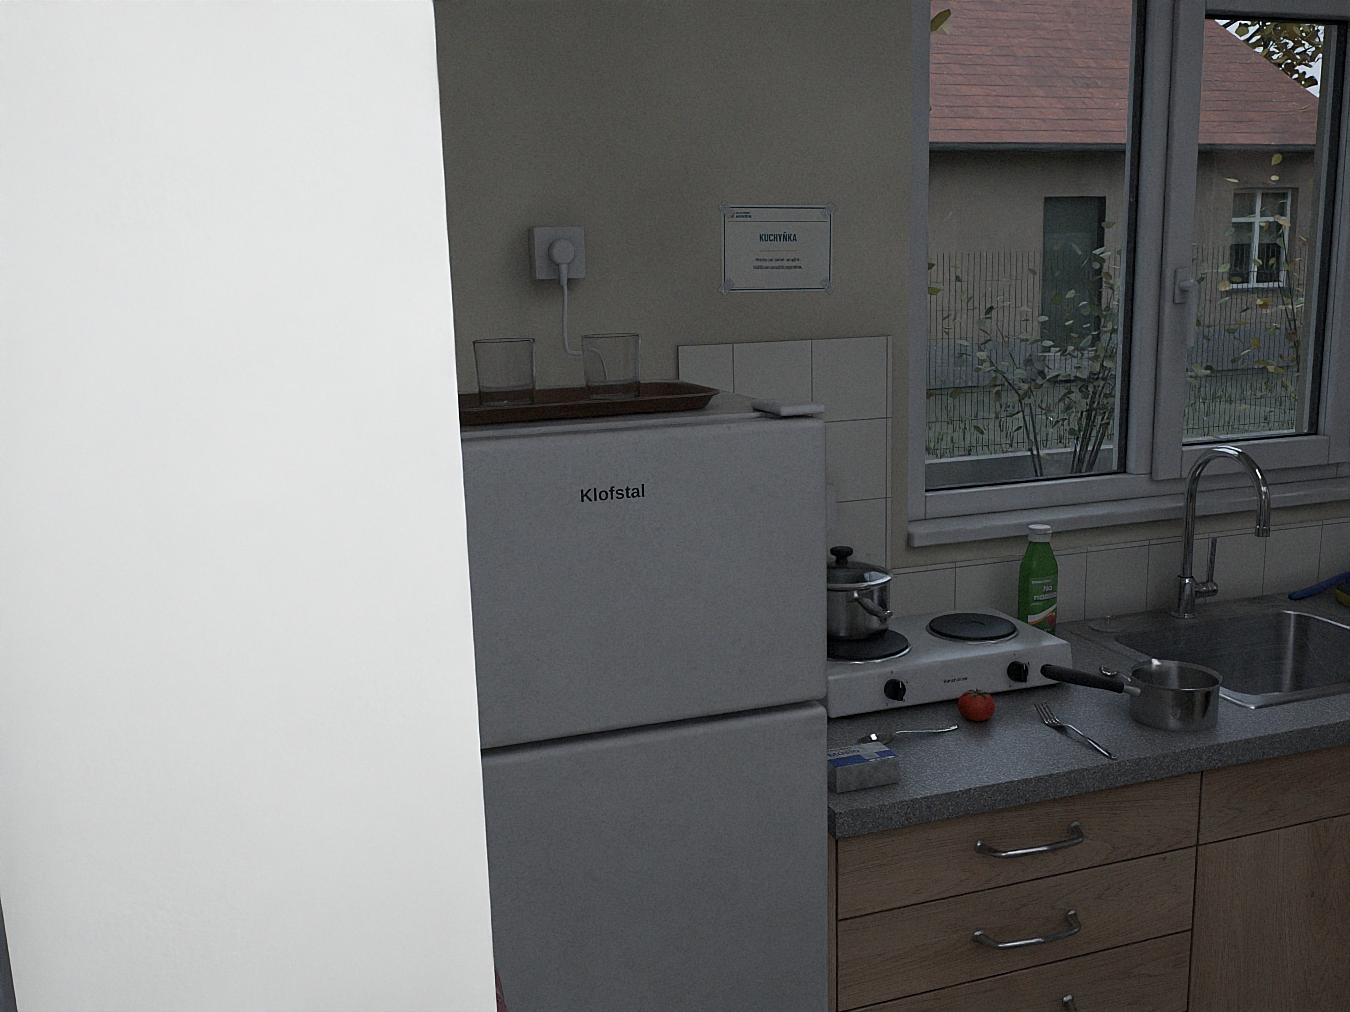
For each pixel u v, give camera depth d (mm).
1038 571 2249
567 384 1955
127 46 264
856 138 2107
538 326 1990
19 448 271
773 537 1462
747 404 1590
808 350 2141
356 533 298
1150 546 2454
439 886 321
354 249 286
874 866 1688
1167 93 2376
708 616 1453
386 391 294
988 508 2414
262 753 300
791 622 1490
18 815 284
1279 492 2545
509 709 1394
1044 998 1829
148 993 301
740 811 1515
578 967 1481
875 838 1681
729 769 1499
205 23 268
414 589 305
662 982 1522
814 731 1528
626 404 1500
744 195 2062
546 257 1924
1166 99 2378
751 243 2079
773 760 1517
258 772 300
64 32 259
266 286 281
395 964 321
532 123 1929
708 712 1477
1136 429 2496
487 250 1942
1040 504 2451
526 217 1952
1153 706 1855
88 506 277
